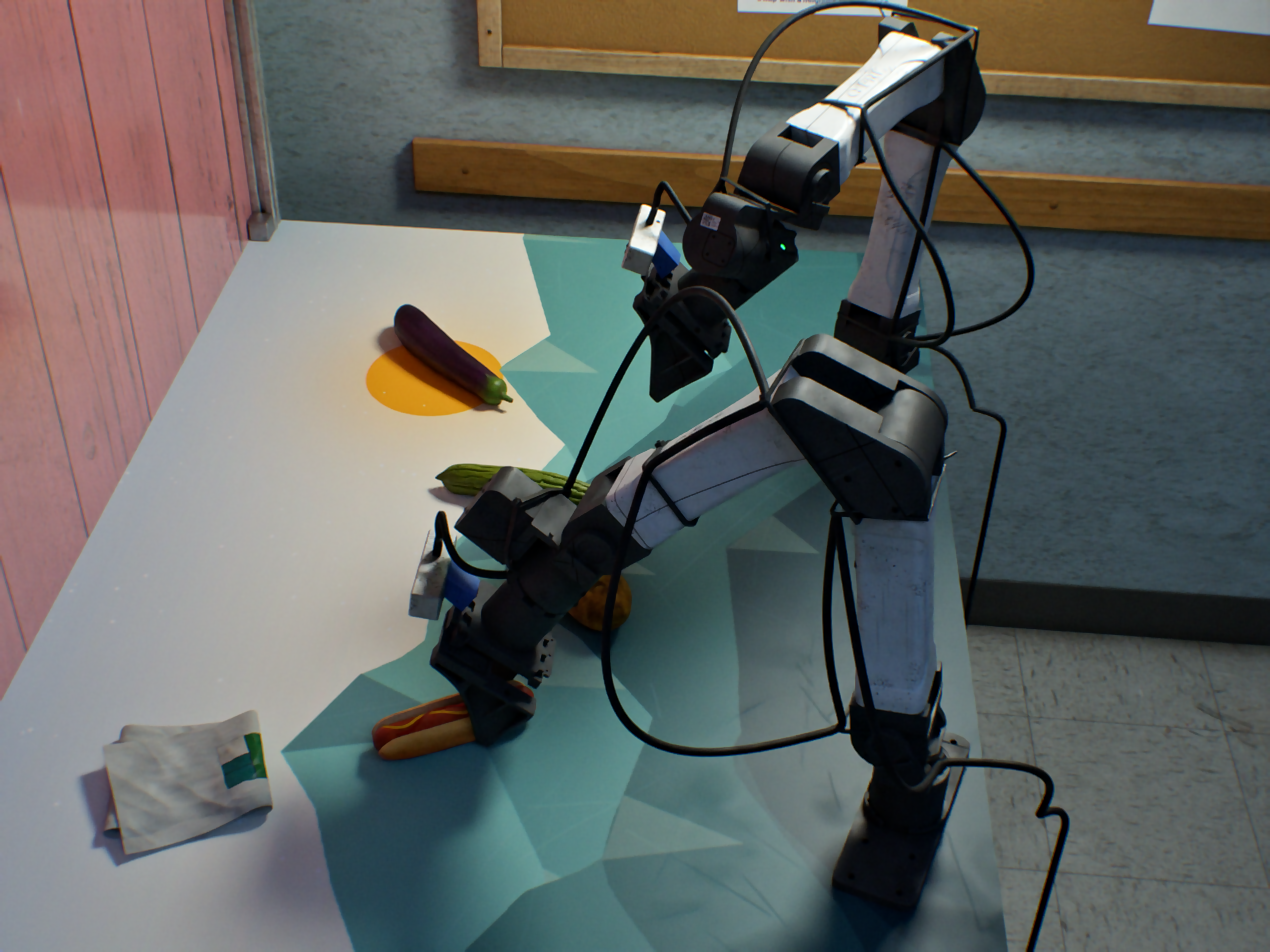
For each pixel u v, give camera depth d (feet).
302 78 7.200
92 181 5.217
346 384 6.127
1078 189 7.164
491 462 5.757
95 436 5.381
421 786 4.547
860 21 6.785
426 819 4.453
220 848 4.357
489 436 5.881
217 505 5.529
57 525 5.111
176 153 5.996
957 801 4.547
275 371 6.186
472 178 7.376
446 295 6.658
